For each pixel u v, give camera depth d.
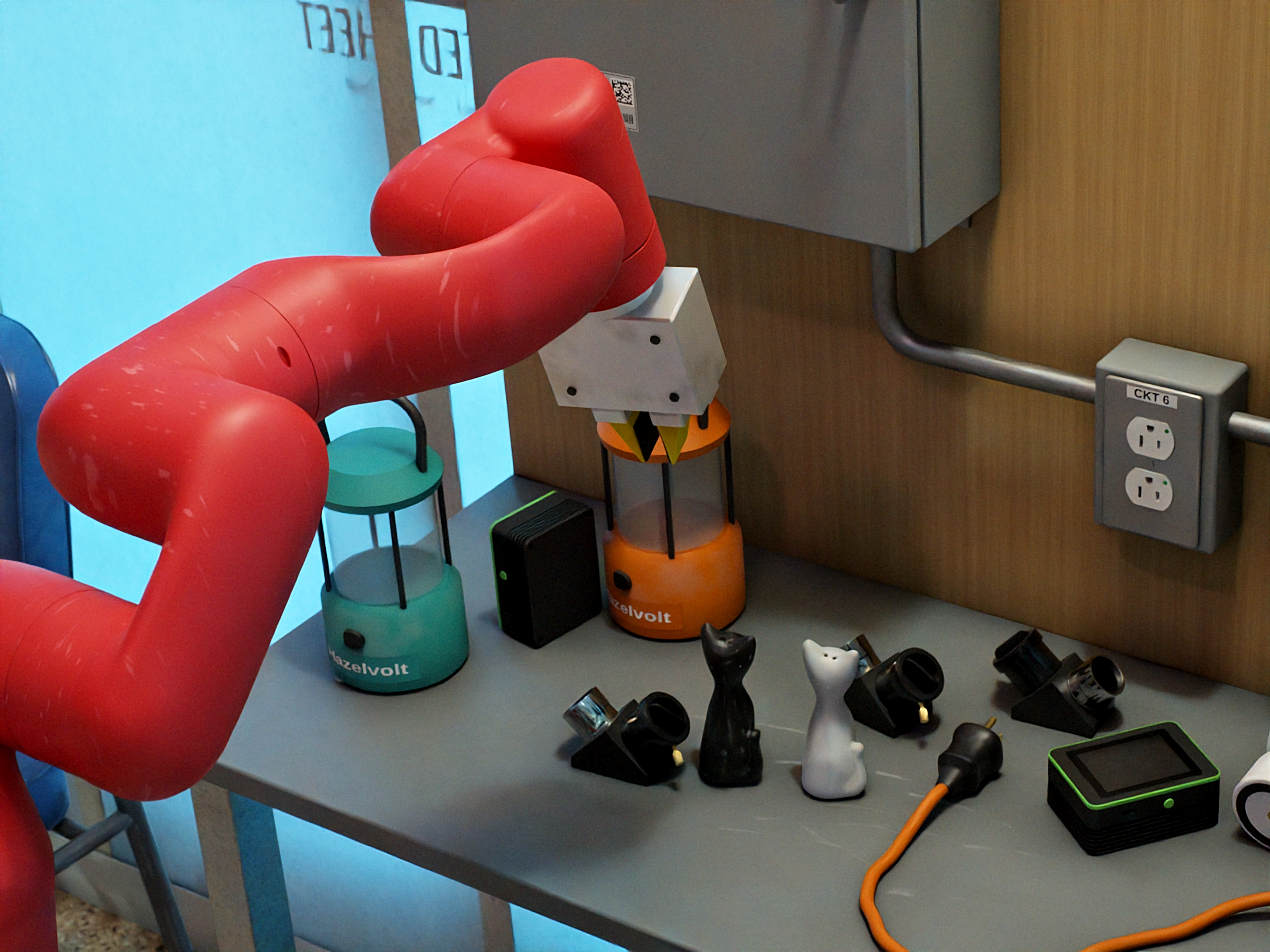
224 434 1.234
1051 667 1.886
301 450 1.256
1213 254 1.777
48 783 2.586
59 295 2.678
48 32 2.511
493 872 1.796
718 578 2.006
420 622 1.960
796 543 2.111
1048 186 1.829
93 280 2.637
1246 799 1.743
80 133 2.549
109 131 2.523
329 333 1.346
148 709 1.215
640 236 1.536
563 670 1.998
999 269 1.882
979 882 1.748
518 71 1.509
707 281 2.045
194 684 1.230
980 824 1.801
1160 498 1.821
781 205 1.818
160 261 2.565
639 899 1.757
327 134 2.354
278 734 1.952
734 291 2.034
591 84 1.484
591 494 2.221
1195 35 1.714
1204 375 1.785
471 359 1.385
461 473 2.446
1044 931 1.701
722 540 2.006
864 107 1.742
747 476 2.110
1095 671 1.892
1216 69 1.716
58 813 2.608
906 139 1.735
